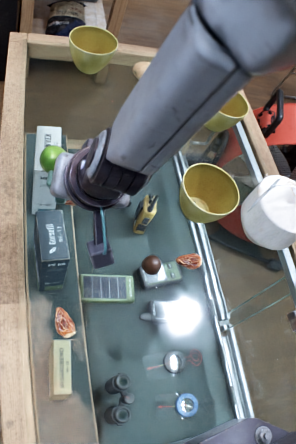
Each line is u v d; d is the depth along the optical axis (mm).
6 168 592
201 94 189
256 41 149
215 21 158
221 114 709
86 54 692
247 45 153
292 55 156
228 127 752
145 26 2587
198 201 666
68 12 1894
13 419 417
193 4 172
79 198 377
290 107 1321
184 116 207
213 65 169
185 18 175
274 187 589
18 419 418
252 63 156
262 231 600
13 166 598
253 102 2477
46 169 582
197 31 165
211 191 658
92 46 770
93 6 2162
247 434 441
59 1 1905
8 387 434
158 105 204
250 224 616
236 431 439
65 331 471
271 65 156
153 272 565
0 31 1653
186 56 173
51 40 789
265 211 579
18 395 433
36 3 2024
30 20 1677
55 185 393
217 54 165
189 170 613
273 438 446
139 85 246
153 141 234
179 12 2848
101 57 704
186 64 175
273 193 583
